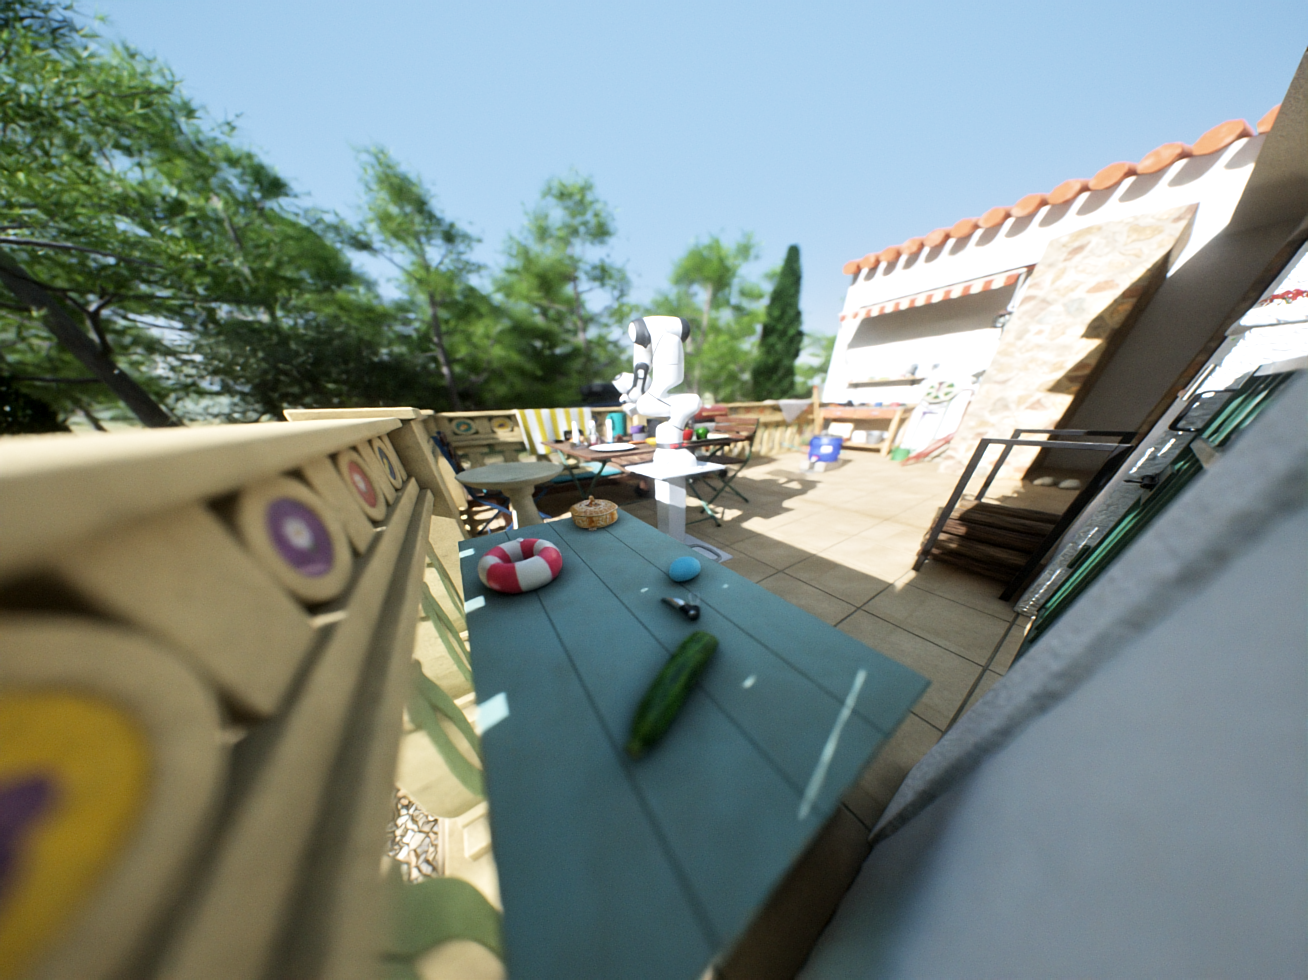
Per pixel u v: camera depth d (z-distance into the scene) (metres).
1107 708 0.193
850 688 0.372
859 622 1.047
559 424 2.527
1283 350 0.611
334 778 0.183
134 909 0.102
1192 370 2.162
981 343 3.285
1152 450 0.762
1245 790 0.096
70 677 0.109
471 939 0.306
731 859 0.235
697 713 0.347
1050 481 2.507
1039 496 2.276
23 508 0.080
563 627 0.490
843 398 4.584
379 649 0.283
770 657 0.420
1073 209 2.612
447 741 0.433
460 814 0.486
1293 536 0.152
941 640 0.959
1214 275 2.250
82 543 0.115
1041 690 0.274
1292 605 0.126
